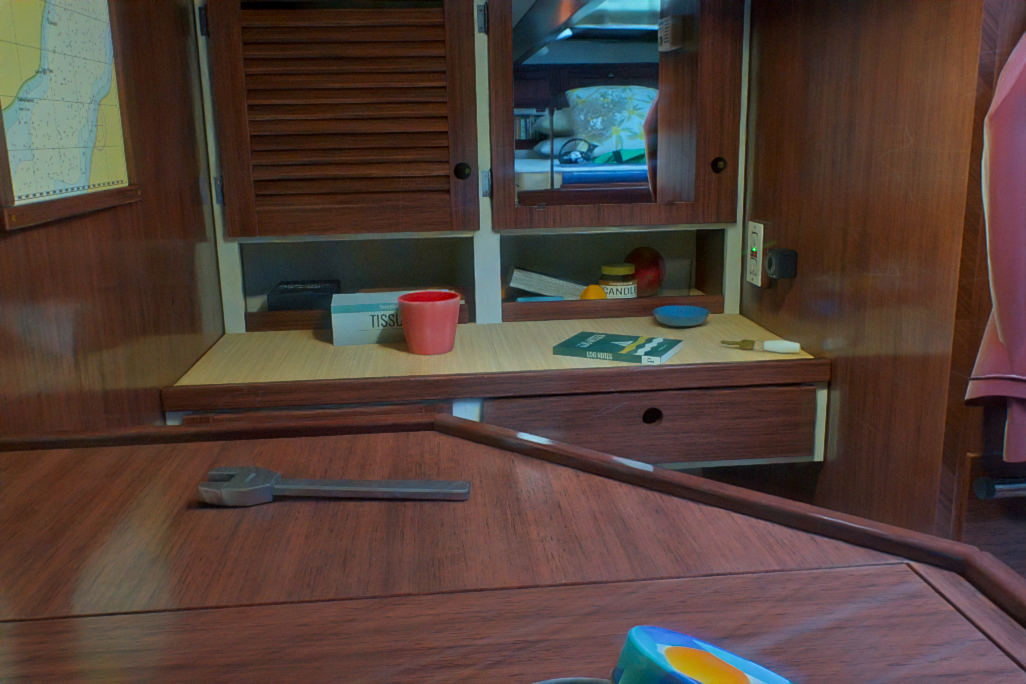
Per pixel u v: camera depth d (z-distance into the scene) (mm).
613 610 497
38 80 931
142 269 1260
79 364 1024
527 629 480
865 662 445
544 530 599
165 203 1382
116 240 1160
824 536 582
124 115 1175
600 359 1480
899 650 454
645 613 494
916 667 440
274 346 1619
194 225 1546
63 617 503
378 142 1665
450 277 2055
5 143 832
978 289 1067
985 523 1125
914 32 1135
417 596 517
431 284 2045
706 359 1467
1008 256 976
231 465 729
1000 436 1113
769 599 506
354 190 1679
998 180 960
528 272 1899
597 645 464
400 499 654
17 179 875
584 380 1369
